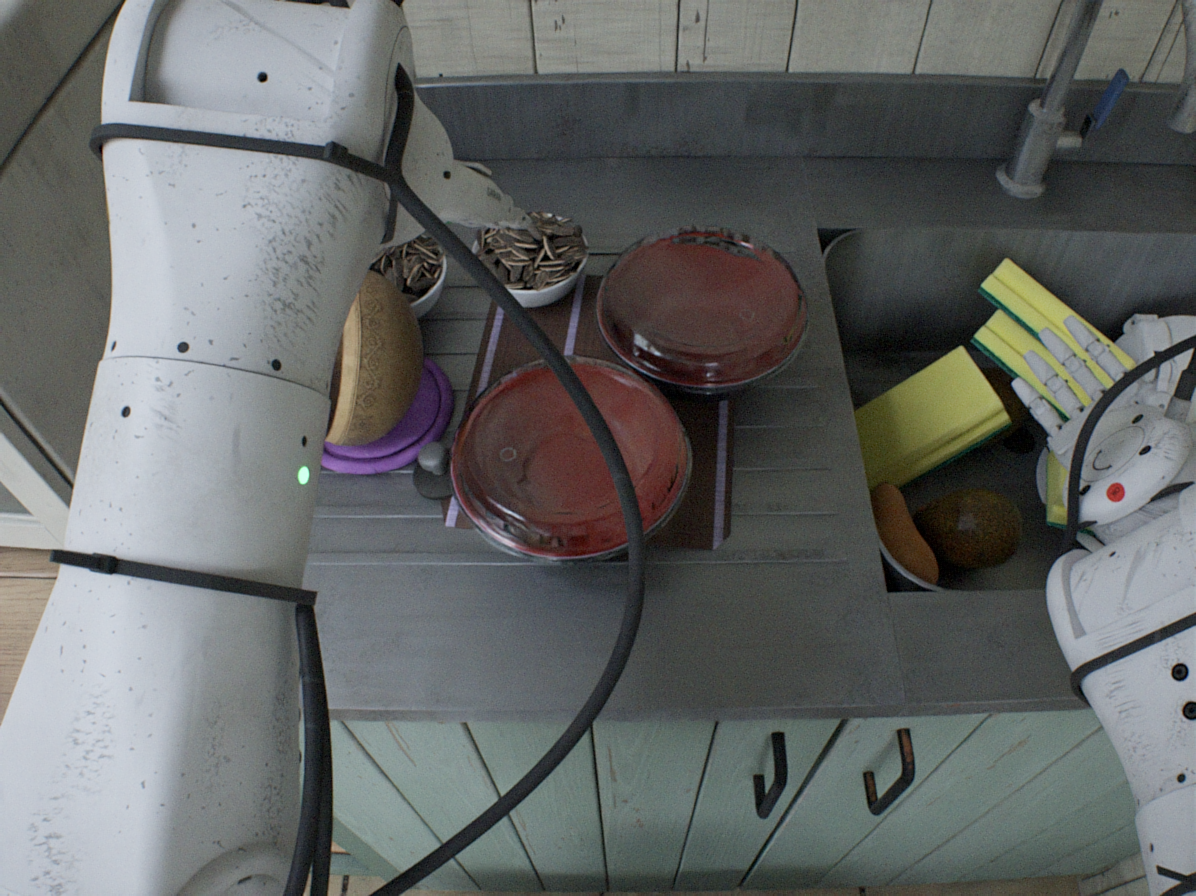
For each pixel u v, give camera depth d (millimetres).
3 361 516
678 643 616
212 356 280
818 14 805
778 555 652
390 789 798
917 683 596
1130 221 860
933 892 1326
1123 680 395
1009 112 867
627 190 888
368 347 612
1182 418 460
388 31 304
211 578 270
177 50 293
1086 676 416
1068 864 1177
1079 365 677
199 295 283
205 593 271
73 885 241
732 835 952
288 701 301
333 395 721
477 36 824
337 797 826
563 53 839
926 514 815
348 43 294
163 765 251
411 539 665
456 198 499
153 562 266
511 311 312
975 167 907
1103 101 814
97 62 590
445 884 1219
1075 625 432
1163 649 384
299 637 291
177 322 281
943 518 795
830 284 883
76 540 273
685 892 1337
